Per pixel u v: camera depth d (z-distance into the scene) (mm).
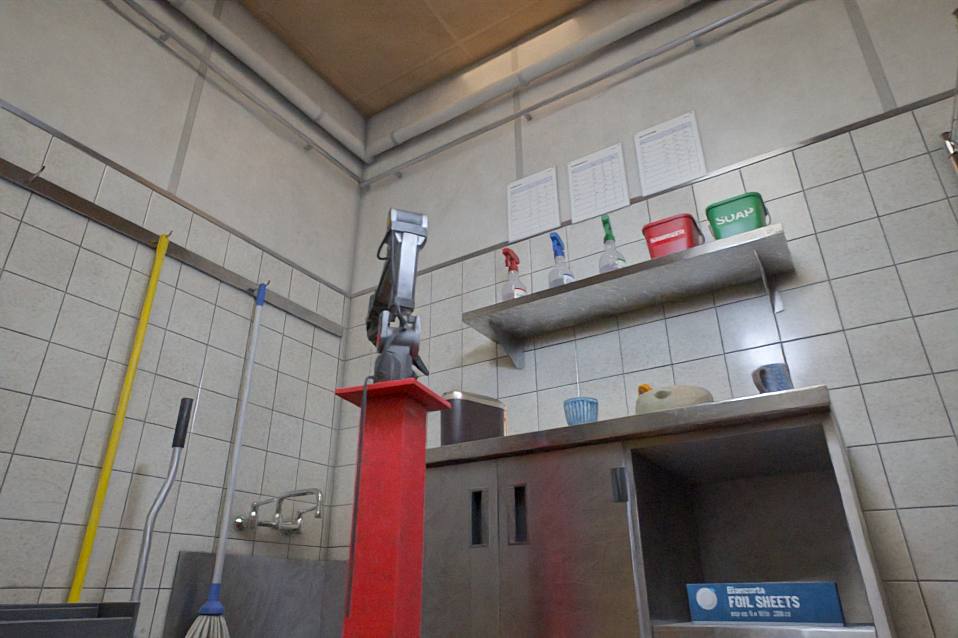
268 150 2548
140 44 2132
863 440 1504
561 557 1264
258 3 2609
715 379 1754
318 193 2757
